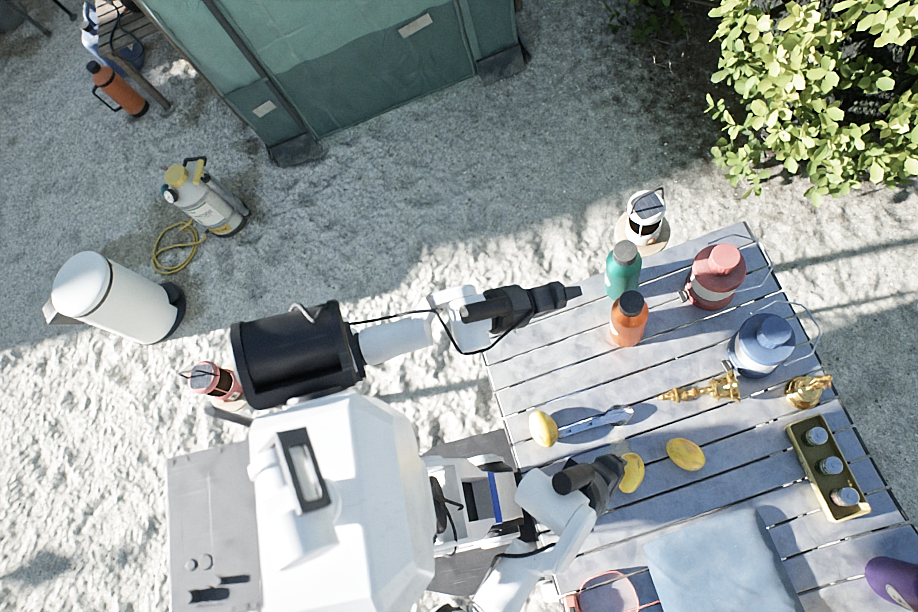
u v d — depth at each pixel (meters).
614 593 1.137
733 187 2.120
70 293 2.091
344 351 0.753
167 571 2.102
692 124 2.243
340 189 2.513
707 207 2.116
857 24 1.692
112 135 2.966
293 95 2.322
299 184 2.572
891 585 0.970
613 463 1.030
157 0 1.799
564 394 1.290
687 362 1.256
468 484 1.254
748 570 1.073
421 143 2.500
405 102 2.528
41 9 3.476
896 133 1.658
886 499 1.085
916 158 1.653
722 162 2.059
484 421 2.031
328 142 2.617
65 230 2.812
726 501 1.147
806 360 1.202
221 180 2.682
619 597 1.132
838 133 1.701
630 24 2.469
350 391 2.183
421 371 2.147
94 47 2.884
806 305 1.923
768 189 2.088
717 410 1.209
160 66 3.064
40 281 2.735
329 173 2.556
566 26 2.540
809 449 1.141
